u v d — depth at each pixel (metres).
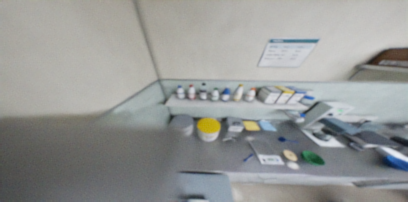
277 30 0.549
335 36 0.559
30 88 0.202
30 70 0.201
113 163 0.086
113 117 0.394
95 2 0.315
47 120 0.226
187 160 0.746
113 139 0.109
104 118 0.357
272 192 1.116
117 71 0.407
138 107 0.550
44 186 0.071
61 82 0.246
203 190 0.646
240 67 0.709
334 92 0.833
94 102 0.324
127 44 0.455
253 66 0.700
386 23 0.512
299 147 0.855
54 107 0.236
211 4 0.486
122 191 0.069
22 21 0.190
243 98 0.811
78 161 0.087
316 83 0.777
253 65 0.695
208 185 0.671
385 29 0.530
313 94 0.856
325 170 0.691
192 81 0.805
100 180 0.074
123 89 0.442
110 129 0.122
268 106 0.696
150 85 0.666
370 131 0.938
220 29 0.555
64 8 0.246
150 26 0.557
